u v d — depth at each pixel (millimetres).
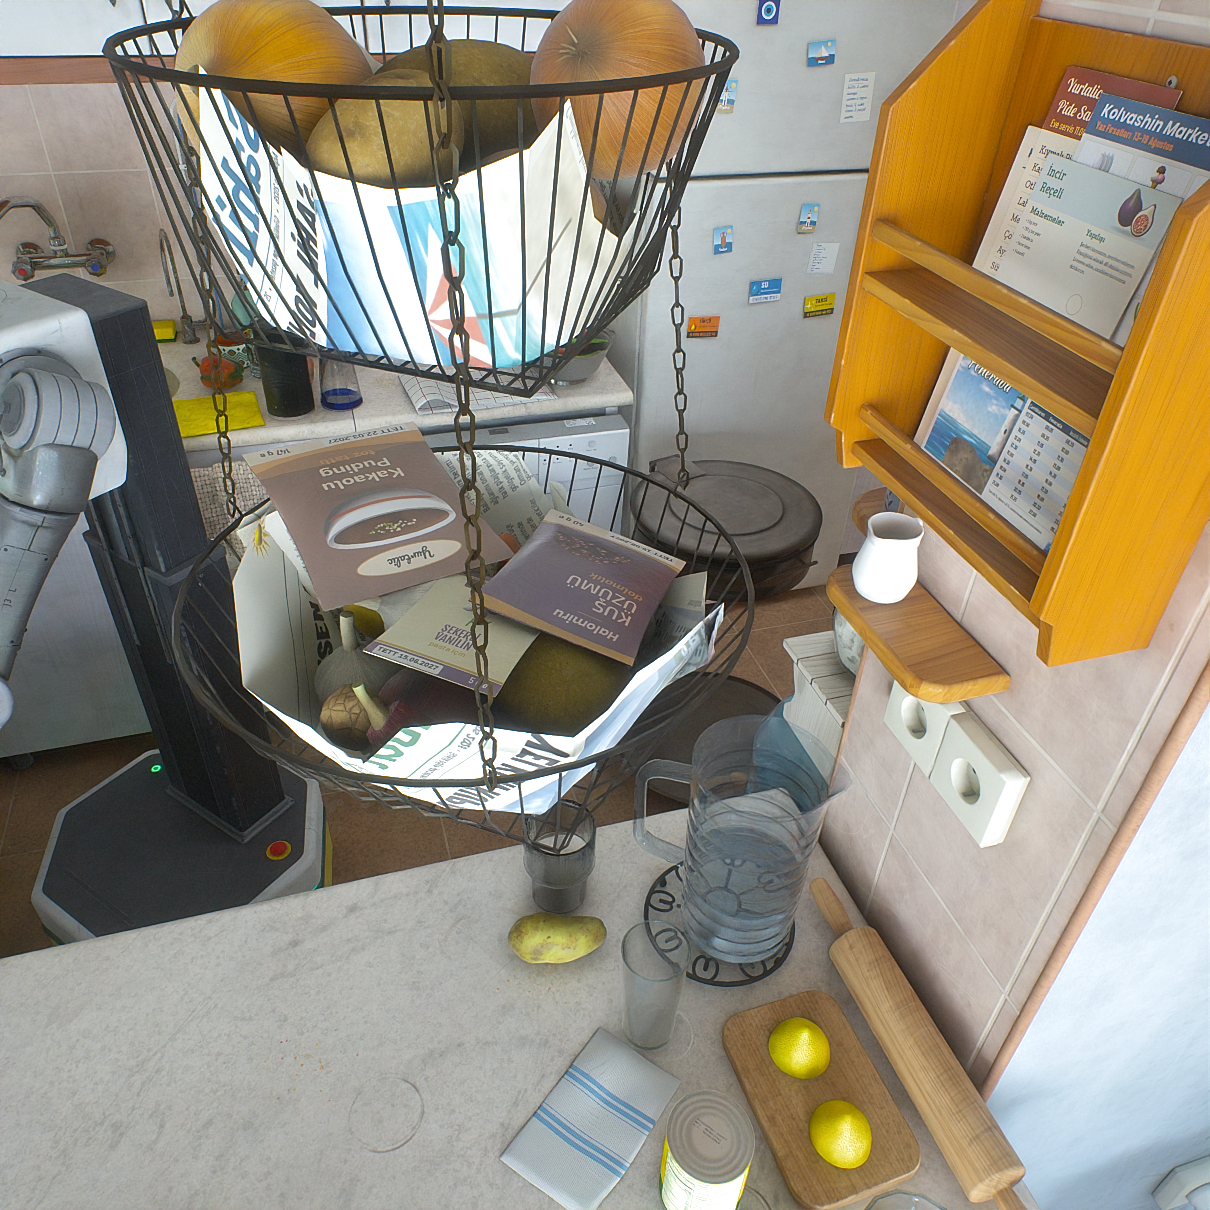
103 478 1384
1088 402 564
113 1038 960
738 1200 825
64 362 1247
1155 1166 1296
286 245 355
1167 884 779
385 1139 891
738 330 2463
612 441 2209
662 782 2374
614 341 2651
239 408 2072
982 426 759
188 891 1856
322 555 517
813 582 3072
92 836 1954
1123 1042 969
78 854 1918
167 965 1026
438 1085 932
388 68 390
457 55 391
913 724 934
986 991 911
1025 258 668
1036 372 597
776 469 2762
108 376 1376
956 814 871
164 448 1495
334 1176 865
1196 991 945
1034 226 661
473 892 1111
